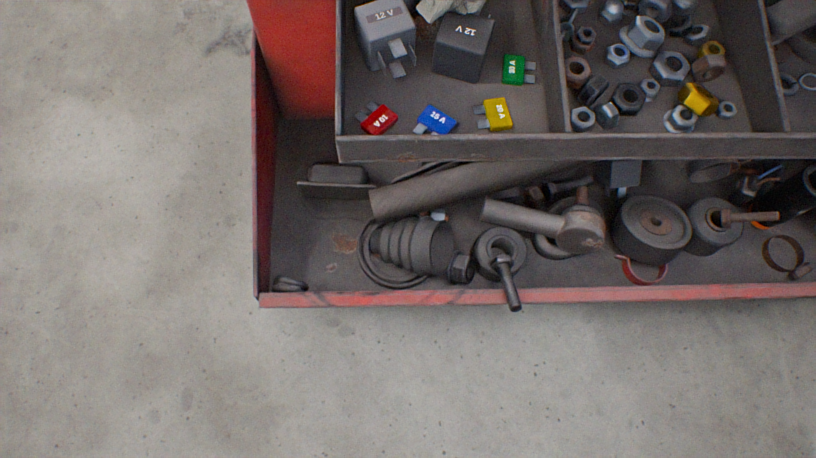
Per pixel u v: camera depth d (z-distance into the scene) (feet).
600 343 1.927
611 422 1.835
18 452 1.786
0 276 1.996
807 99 1.016
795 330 1.945
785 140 0.917
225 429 1.820
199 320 1.946
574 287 1.391
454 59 0.969
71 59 2.331
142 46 2.355
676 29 1.031
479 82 1.021
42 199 2.104
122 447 1.797
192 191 2.119
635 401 1.859
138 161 2.162
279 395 1.859
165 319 1.946
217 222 2.075
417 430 1.824
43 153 2.173
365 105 1.002
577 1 1.049
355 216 1.586
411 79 1.023
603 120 0.983
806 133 0.907
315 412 1.841
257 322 1.945
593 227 1.390
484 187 1.452
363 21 0.955
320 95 1.568
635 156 0.971
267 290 1.488
